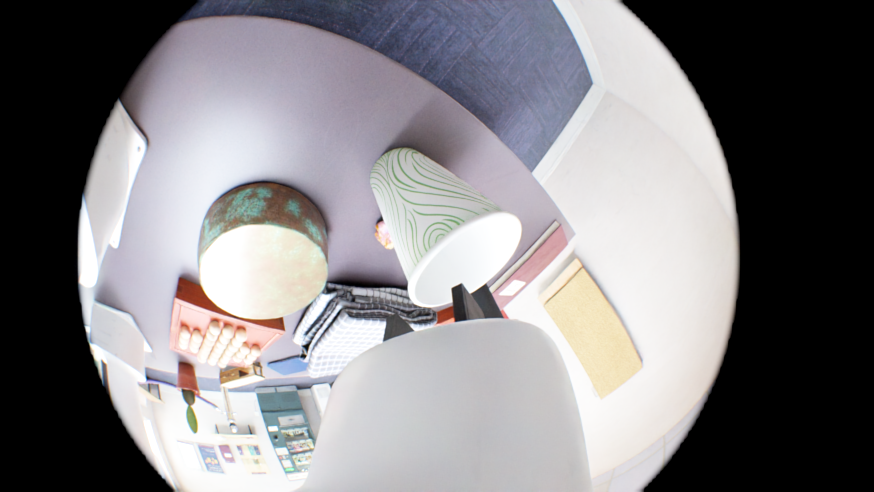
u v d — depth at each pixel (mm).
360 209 209
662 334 728
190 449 1037
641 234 1000
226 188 128
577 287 1353
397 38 652
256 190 134
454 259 180
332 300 260
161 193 87
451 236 104
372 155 173
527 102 1161
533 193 316
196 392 230
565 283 1454
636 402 729
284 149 134
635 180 1009
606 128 1148
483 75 931
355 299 258
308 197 174
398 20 570
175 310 135
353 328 243
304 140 137
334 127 141
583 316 1290
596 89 1098
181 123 68
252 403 2802
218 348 197
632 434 588
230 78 72
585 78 1046
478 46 769
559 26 613
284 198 145
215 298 140
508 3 507
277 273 159
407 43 687
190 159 92
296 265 163
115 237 54
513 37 730
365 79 121
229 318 187
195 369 264
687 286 574
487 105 1105
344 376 53
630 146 988
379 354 50
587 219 1394
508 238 148
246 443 2078
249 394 2885
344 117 138
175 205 104
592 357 1171
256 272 147
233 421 710
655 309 838
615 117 1039
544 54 843
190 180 102
